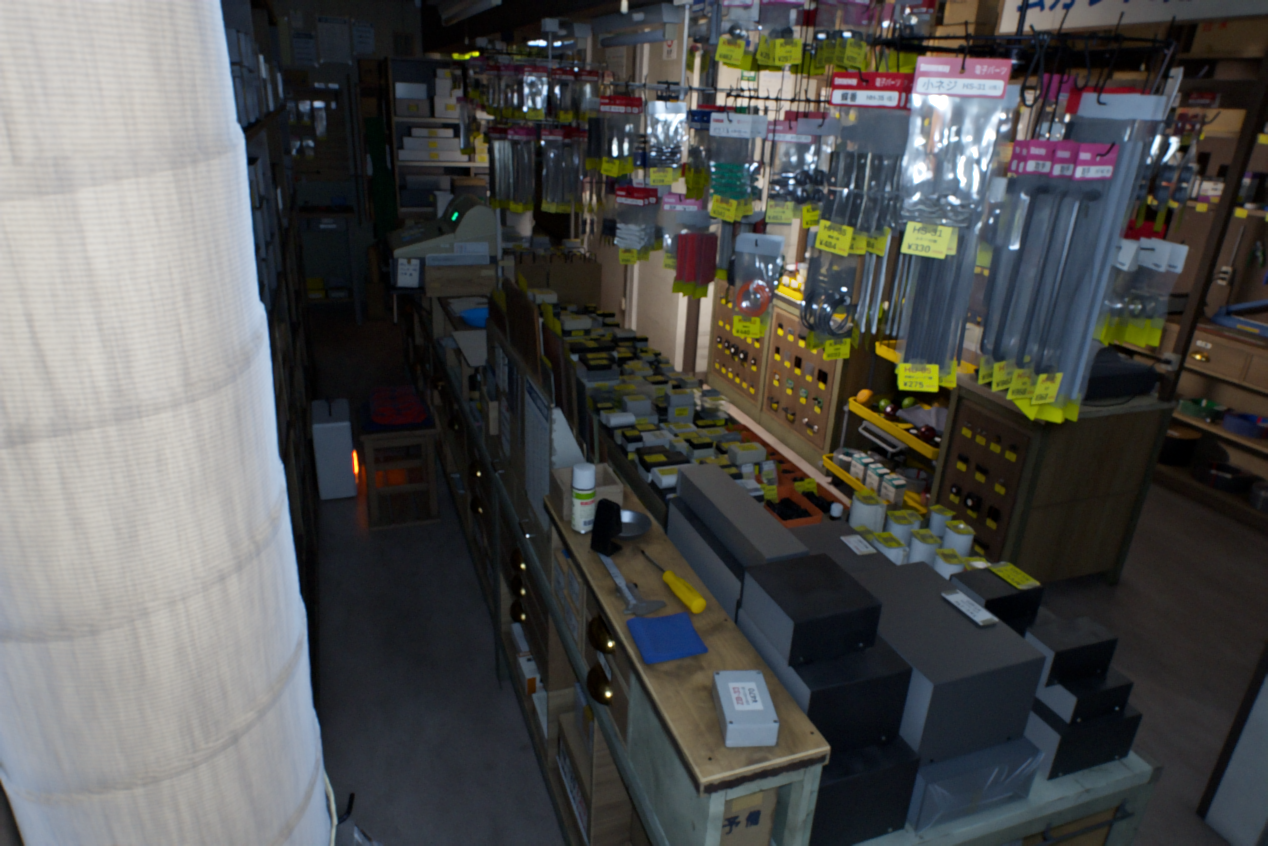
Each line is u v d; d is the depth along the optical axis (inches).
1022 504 112.11
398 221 183.00
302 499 103.92
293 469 94.72
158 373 12.22
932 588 51.46
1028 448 110.81
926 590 51.22
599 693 52.35
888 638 46.41
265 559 14.74
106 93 10.80
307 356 161.48
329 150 238.01
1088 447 112.64
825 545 58.06
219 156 12.46
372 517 130.02
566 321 117.61
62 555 12.52
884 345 148.31
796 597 43.47
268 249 88.52
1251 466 156.85
